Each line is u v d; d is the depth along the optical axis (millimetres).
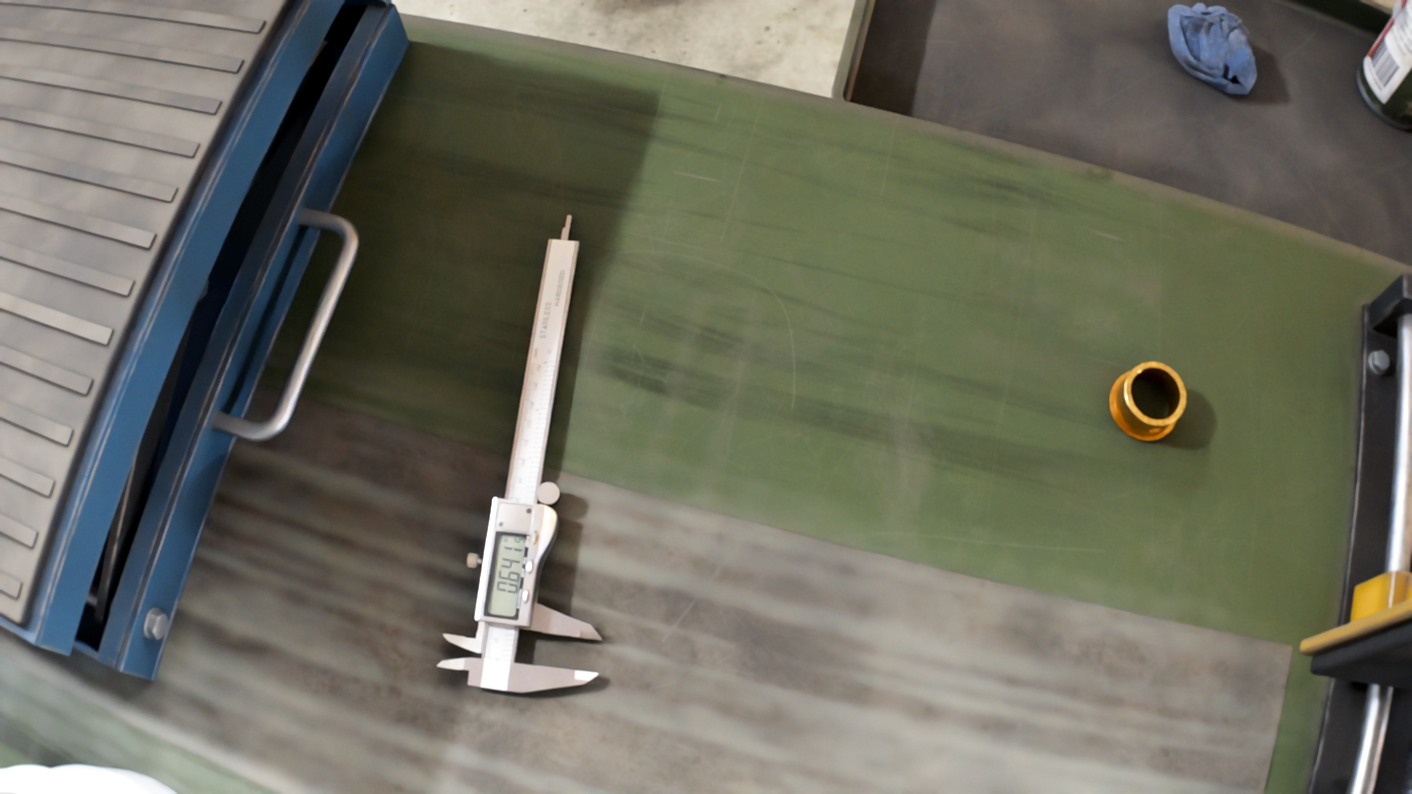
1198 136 692
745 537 553
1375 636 411
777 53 1319
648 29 1335
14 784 407
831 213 619
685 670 530
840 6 1345
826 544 551
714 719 521
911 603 539
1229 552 544
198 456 536
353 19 650
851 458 568
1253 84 709
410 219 622
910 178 626
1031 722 516
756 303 600
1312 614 529
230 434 544
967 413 575
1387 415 564
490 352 592
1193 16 690
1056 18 727
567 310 593
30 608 412
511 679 522
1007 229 614
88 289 461
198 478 540
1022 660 527
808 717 520
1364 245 663
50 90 505
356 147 636
